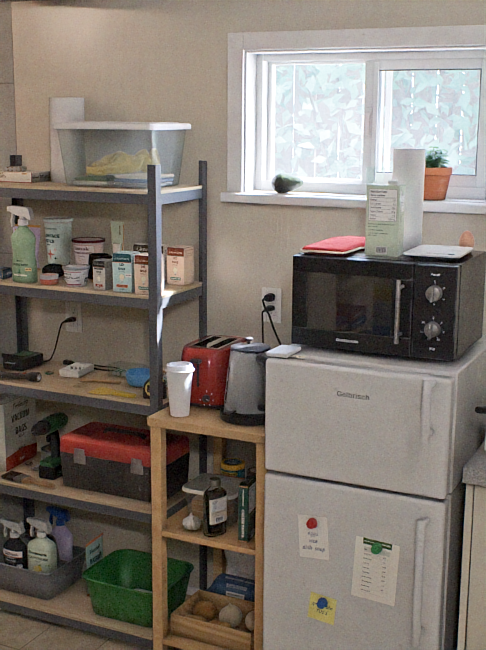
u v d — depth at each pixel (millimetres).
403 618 2649
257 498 2934
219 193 3326
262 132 3305
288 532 2753
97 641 3433
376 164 3172
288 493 2732
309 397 2653
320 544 2716
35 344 3768
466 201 2979
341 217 3157
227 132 3260
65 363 3653
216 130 3290
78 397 3297
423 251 2672
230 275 3362
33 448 3752
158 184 3041
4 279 3407
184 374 3004
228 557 3452
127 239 3512
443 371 2553
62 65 3501
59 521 3691
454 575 2722
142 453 3300
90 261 3350
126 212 3494
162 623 3166
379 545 2635
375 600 2674
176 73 3316
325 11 3062
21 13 3536
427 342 2611
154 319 3114
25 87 3583
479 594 2559
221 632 3118
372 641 2701
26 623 3550
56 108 3343
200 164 3315
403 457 2568
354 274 2665
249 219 3295
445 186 3001
